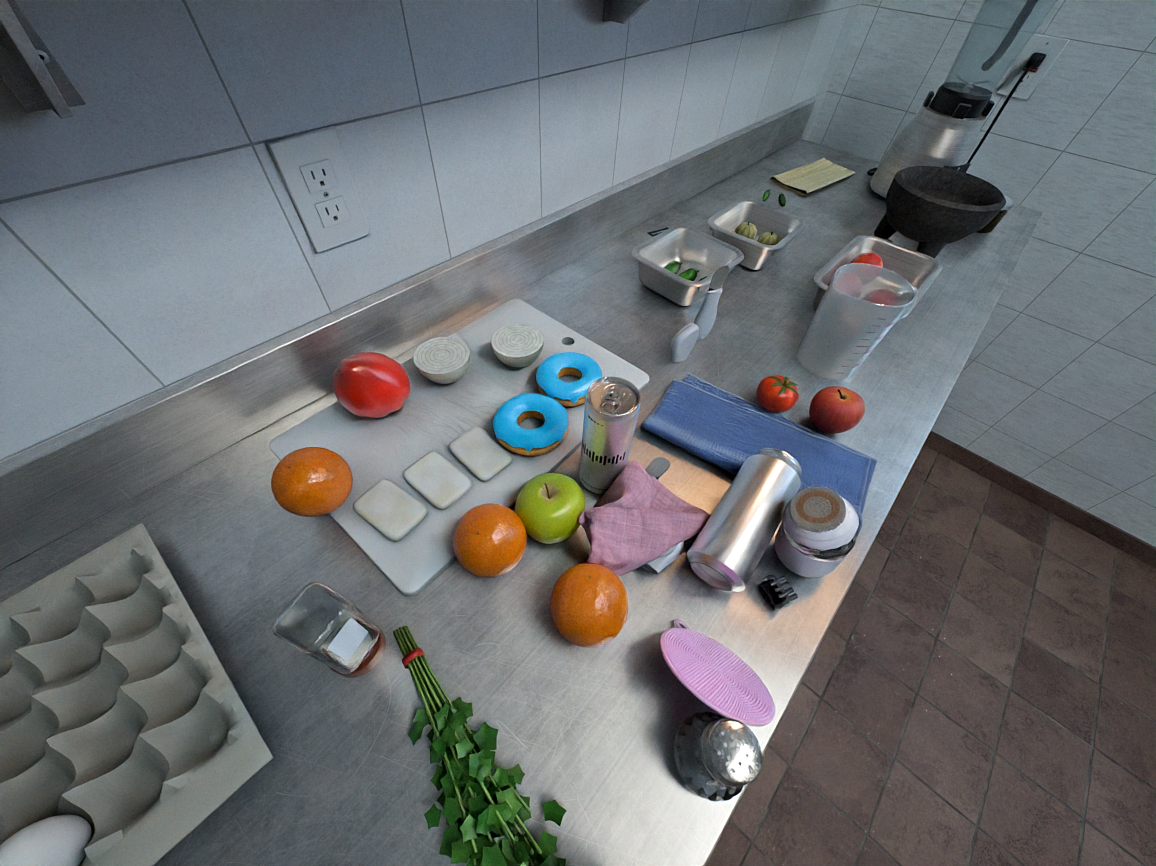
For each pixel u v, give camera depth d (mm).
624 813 364
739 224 983
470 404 621
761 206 942
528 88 626
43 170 351
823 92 1390
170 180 408
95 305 418
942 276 922
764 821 1054
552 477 491
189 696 398
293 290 542
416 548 485
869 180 1222
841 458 600
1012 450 1619
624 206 914
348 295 598
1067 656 1323
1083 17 1020
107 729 368
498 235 734
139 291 435
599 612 393
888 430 644
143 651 404
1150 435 1344
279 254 509
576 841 352
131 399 480
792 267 915
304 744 383
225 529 501
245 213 464
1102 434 1420
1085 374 1366
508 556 439
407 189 578
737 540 447
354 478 537
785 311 817
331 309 591
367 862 339
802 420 648
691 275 833
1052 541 1565
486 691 414
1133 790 1126
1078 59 1056
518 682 420
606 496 513
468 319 757
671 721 406
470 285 722
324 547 493
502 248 729
